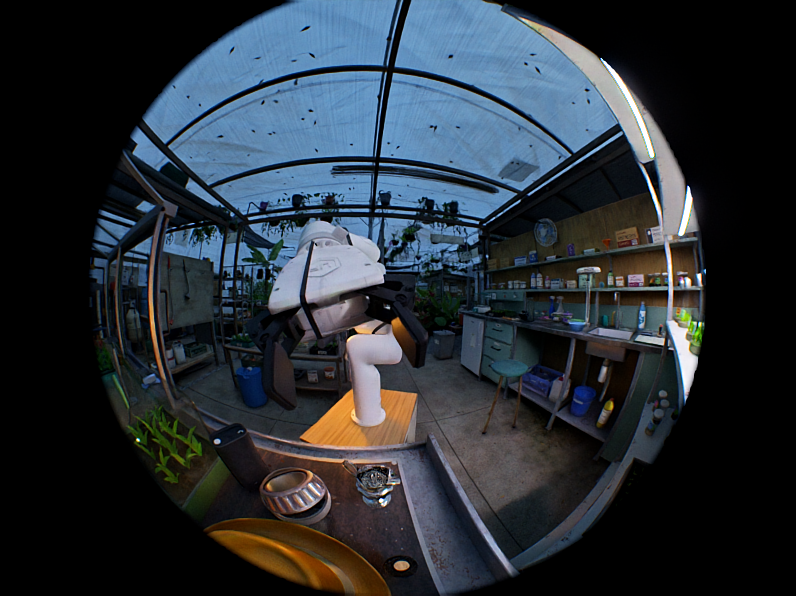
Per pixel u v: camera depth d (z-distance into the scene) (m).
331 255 0.172
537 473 0.468
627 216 0.512
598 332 0.799
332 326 0.151
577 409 0.679
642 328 0.387
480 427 1.143
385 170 1.828
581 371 1.051
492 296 2.464
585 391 0.749
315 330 0.133
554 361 1.458
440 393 1.822
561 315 1.336
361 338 0.520
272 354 0.090
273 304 0.113
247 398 1.130
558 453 0.535
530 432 0.891
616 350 0.484
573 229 1.216
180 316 1.041
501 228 3.046
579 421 0.601
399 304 0.126
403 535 0.085
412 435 0.680
